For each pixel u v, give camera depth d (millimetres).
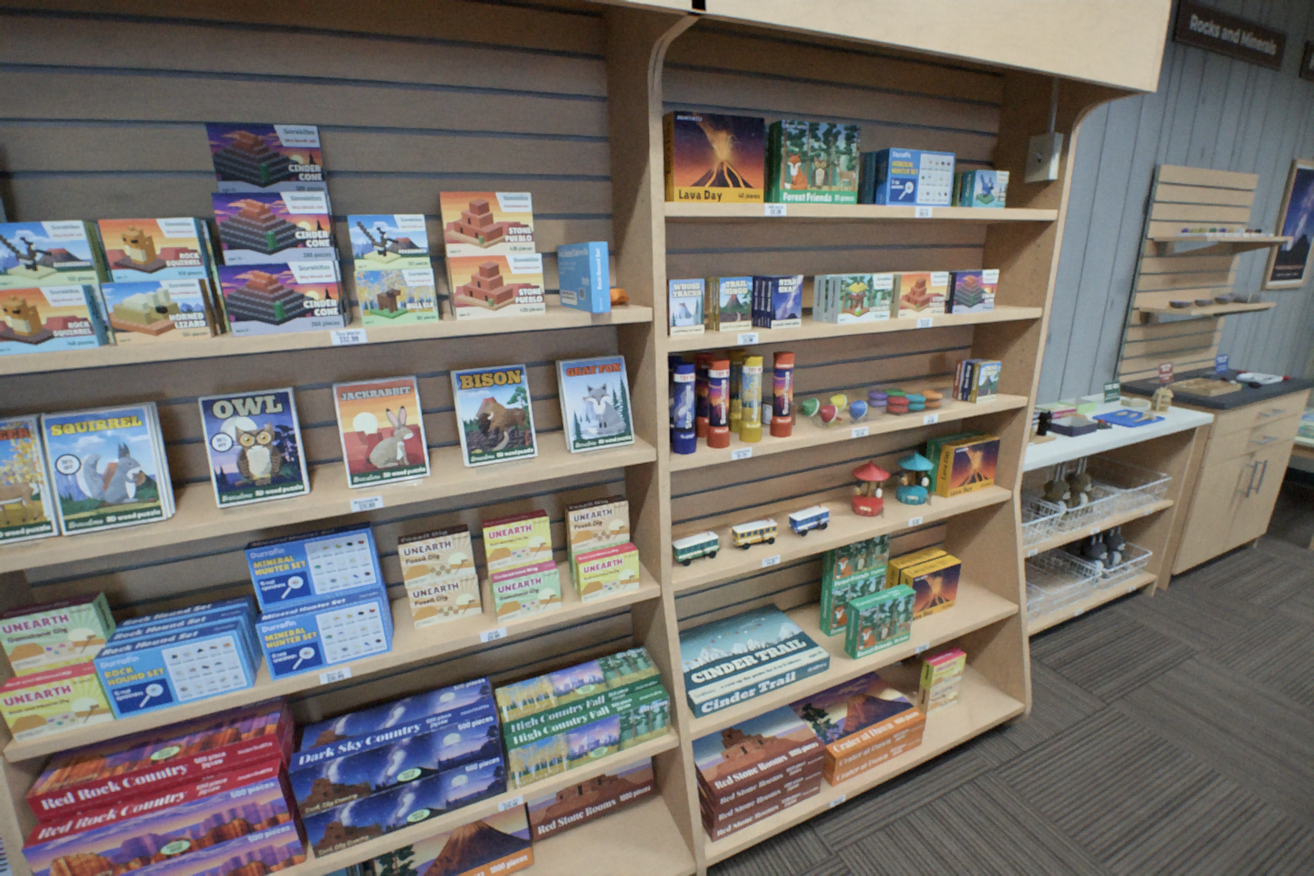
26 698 861
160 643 924
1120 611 2414
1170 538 2500
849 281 1285
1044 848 1458
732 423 1378
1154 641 2218
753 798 1401
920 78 1444
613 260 1254
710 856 1354
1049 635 2284
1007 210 1403
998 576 1803
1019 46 1070
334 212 1024
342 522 1172
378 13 970
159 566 1058
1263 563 2723
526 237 1031
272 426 966
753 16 853
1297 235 2999
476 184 1105
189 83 895
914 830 1526
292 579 1021
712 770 1409
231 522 905
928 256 1611
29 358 751
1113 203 2311
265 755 1008
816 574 1769
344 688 1268
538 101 1109
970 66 1496
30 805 874
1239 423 2376
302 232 894
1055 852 1446
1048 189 1493
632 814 1466
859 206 1224
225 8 888
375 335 919
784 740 1491
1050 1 1072
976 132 1579
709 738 1505
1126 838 1469
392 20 981
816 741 1484
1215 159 2526
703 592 1607
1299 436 2836
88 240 794
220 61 903
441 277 1125
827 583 1604
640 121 1030
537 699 1254
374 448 1021
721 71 1249
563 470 1113
